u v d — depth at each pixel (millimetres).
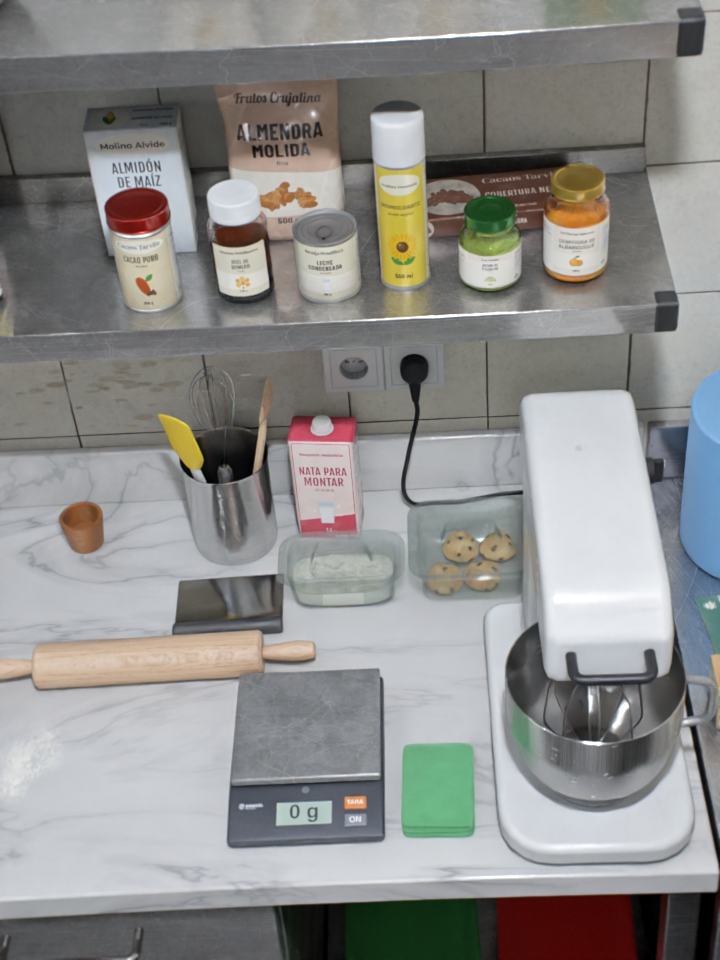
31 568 2304
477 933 2327
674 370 2258
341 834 1901
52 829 1957
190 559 2298
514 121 2000
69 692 2121
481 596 2208
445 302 1846
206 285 1901
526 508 1853
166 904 1897
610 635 1624
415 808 1919
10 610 2243
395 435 2325
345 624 2183
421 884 1874
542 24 1607
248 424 2321
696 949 2773
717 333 2216
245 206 1787
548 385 2275
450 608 2194
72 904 1895
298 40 1614
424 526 2321
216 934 1960
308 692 2032
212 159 2034
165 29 1648
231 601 2222
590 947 2305
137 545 2327
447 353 2236
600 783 1788
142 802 1978
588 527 1693
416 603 2205
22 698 2119
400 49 1612
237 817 1922
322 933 2568
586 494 1732
